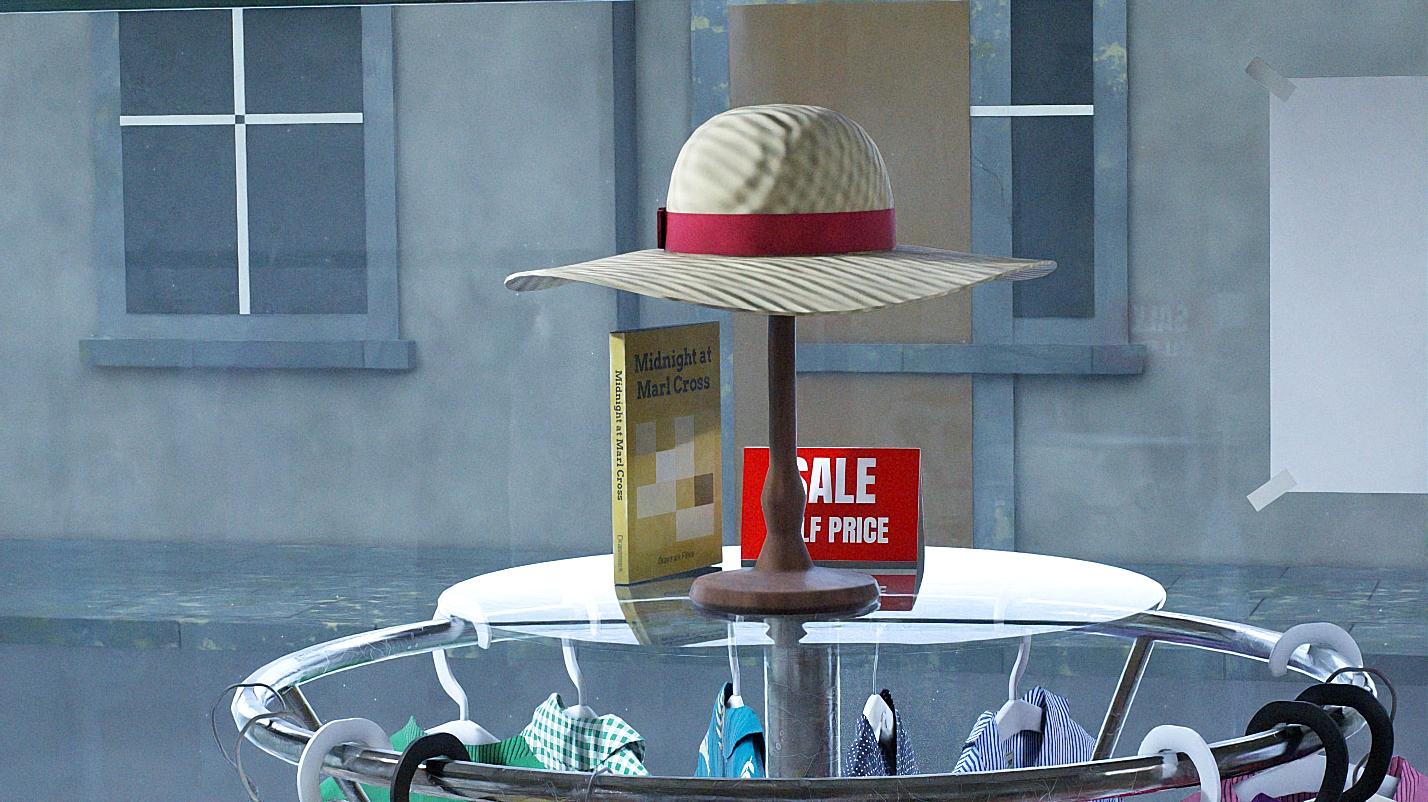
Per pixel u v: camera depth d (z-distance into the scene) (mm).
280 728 2500
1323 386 3684
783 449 2620
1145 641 2974
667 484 2775
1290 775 2790
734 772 3025
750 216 2521
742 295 2411
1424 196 3641
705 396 2817
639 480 2741
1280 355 3693
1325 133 3661
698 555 2816
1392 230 3652
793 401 2621
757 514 2869
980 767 2979
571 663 3078
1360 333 3670
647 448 2749
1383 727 2501
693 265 2485
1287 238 3680
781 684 2672
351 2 3901
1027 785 2300
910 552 2841
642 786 2294
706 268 2473
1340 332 3675
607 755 2996
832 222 2528
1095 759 2942
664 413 2768
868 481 2857
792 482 2621
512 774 2330
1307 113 3664
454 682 3009
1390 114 3642
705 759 3250
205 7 3946
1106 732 2949
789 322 2614
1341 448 3685
